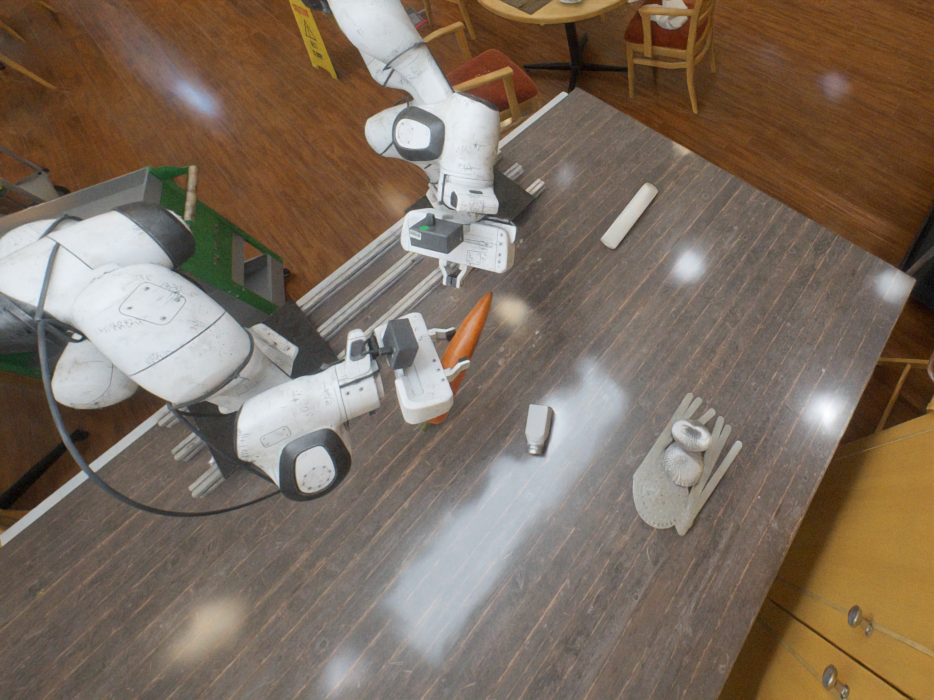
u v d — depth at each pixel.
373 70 0.943
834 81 2.870
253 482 0.959
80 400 0.690
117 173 2.663
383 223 2.369
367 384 0.674
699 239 1.262
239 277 1.824
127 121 2.933
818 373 1.040
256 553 0.887
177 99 3.043
